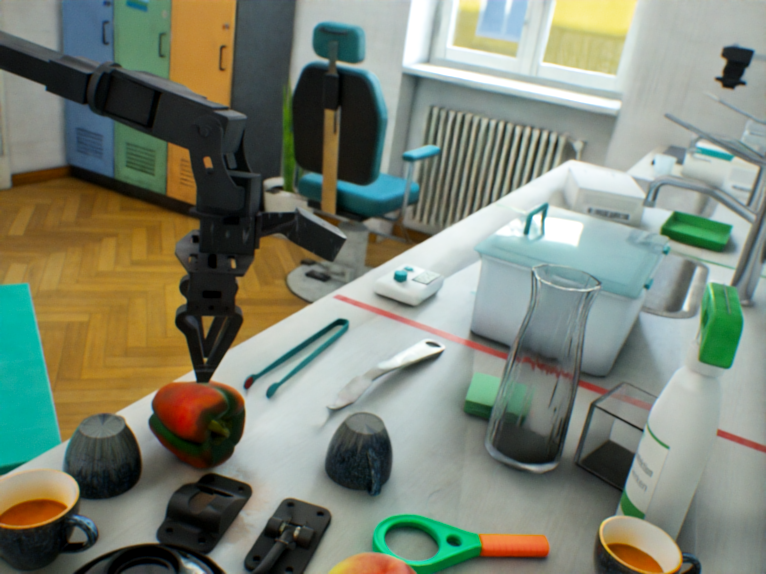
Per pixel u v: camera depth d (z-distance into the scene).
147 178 3.961
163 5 3.572
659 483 0.604
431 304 1.077
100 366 2.426
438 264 1.241
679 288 1.488
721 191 1.244
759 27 2.857
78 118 4.083
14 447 0.707
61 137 4.196
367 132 2.746
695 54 2.990
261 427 0.728
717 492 0.736
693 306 1.224
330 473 0.666
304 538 0.574
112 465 0.596
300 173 3.791
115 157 4.027
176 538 0.566
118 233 3.572
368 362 0.885
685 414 0.582
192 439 0.623
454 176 3.809
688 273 1.469
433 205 3.826
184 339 2.678
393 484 0.674
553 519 0.660
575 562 0.612
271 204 3.761
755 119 1.852
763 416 0.900
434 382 0.862
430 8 3.699
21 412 0.760
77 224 3.606
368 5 3.613
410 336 0.967
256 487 0.642
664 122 3.120
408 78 3.719
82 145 4.130
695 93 3.031
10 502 0.541
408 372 0.876
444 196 3.775
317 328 0.950
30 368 0.840
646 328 1.109
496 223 1.523
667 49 3.034
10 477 0.536
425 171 3.787
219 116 0.560
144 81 0.565
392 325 0.991
